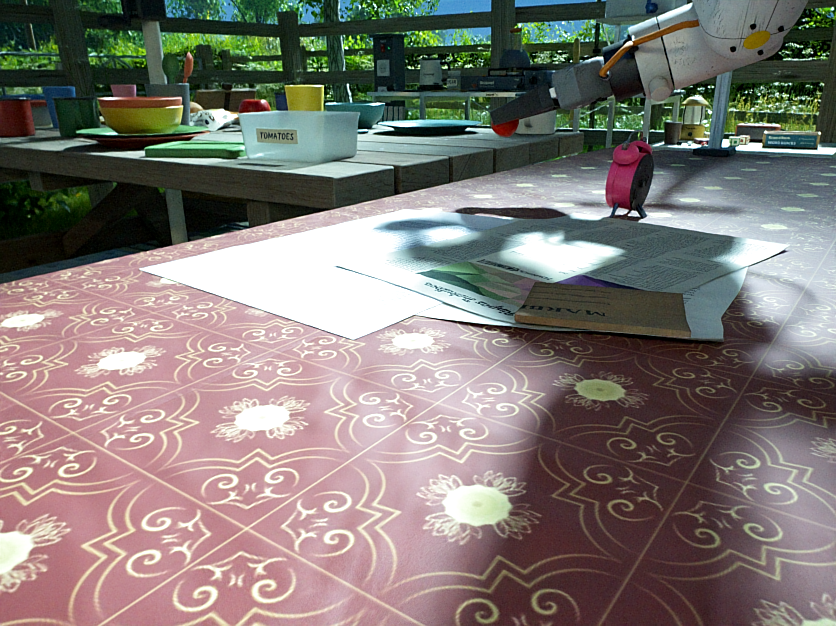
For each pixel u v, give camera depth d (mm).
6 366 330
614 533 205
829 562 192
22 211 3694
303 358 336
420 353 341
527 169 1023
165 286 457
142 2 1467
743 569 190
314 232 611
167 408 286
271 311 403
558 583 185
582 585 184
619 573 189
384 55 3685
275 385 307
